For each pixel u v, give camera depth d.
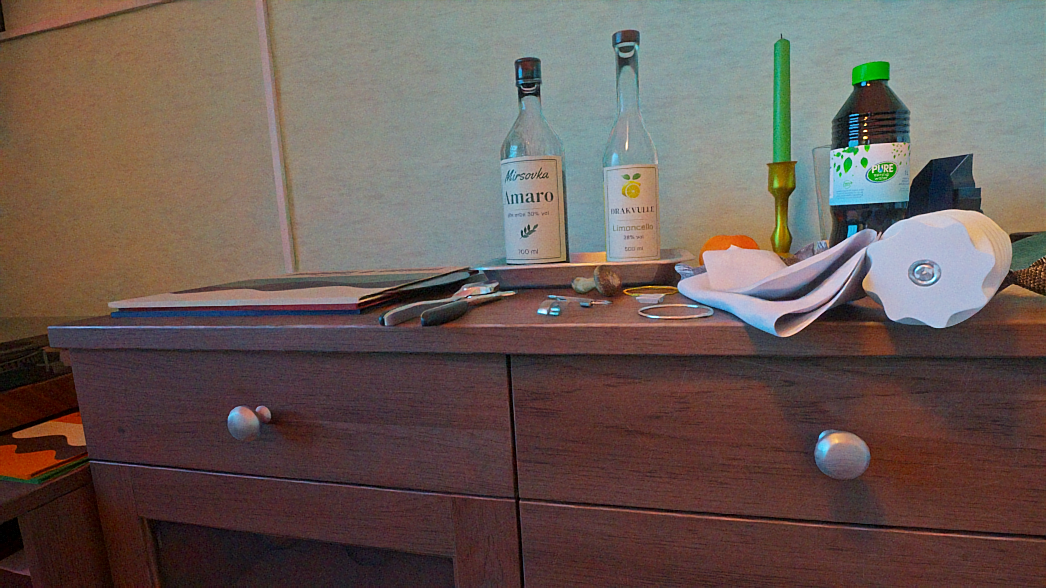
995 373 0.347
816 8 0.693
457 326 0.430
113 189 1.045
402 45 0.847
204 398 0.526
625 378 0.413
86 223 1.077
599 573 0.444
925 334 0.344
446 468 0.466
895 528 0.381
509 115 0.820
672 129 0.762
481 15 0.807
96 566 0.619
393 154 0.879
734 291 0.411
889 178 0.464
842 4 0.685
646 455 0.418
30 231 1.123
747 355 0.376
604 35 0.766
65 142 1.060
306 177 0.928
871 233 0.351
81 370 0.566
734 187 0.752
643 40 0.754
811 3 0.694
